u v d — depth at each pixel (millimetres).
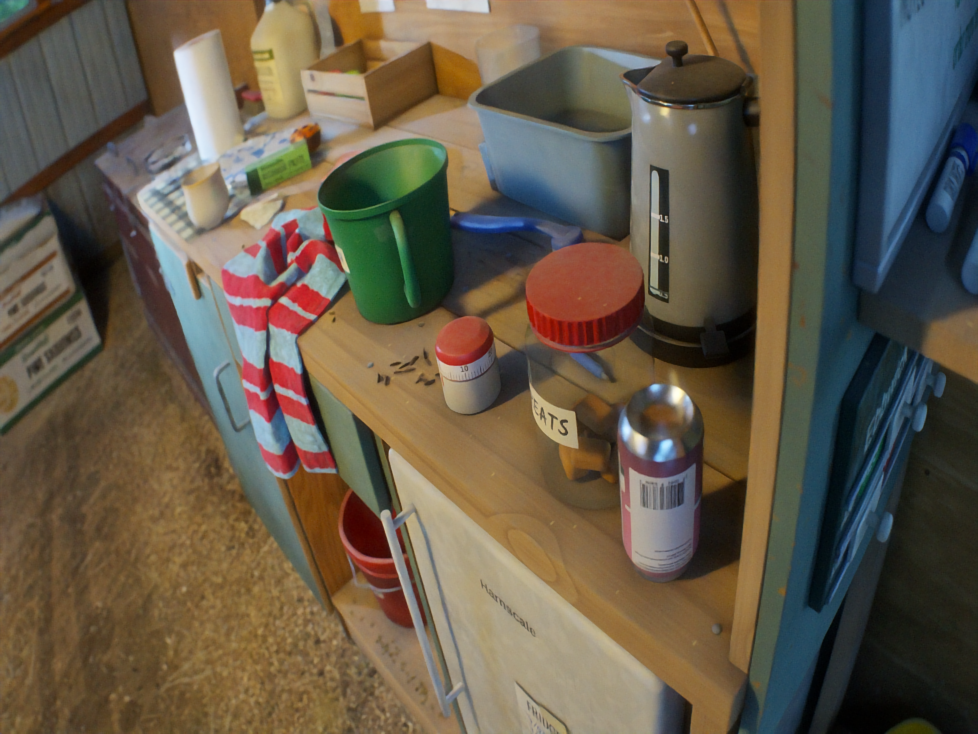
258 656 1697
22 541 2210
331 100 1466
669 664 480
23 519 2304
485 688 903
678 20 932
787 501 352
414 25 1441
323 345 853
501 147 971
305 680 1625
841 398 353
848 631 1005
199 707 1606
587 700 655
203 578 1930
